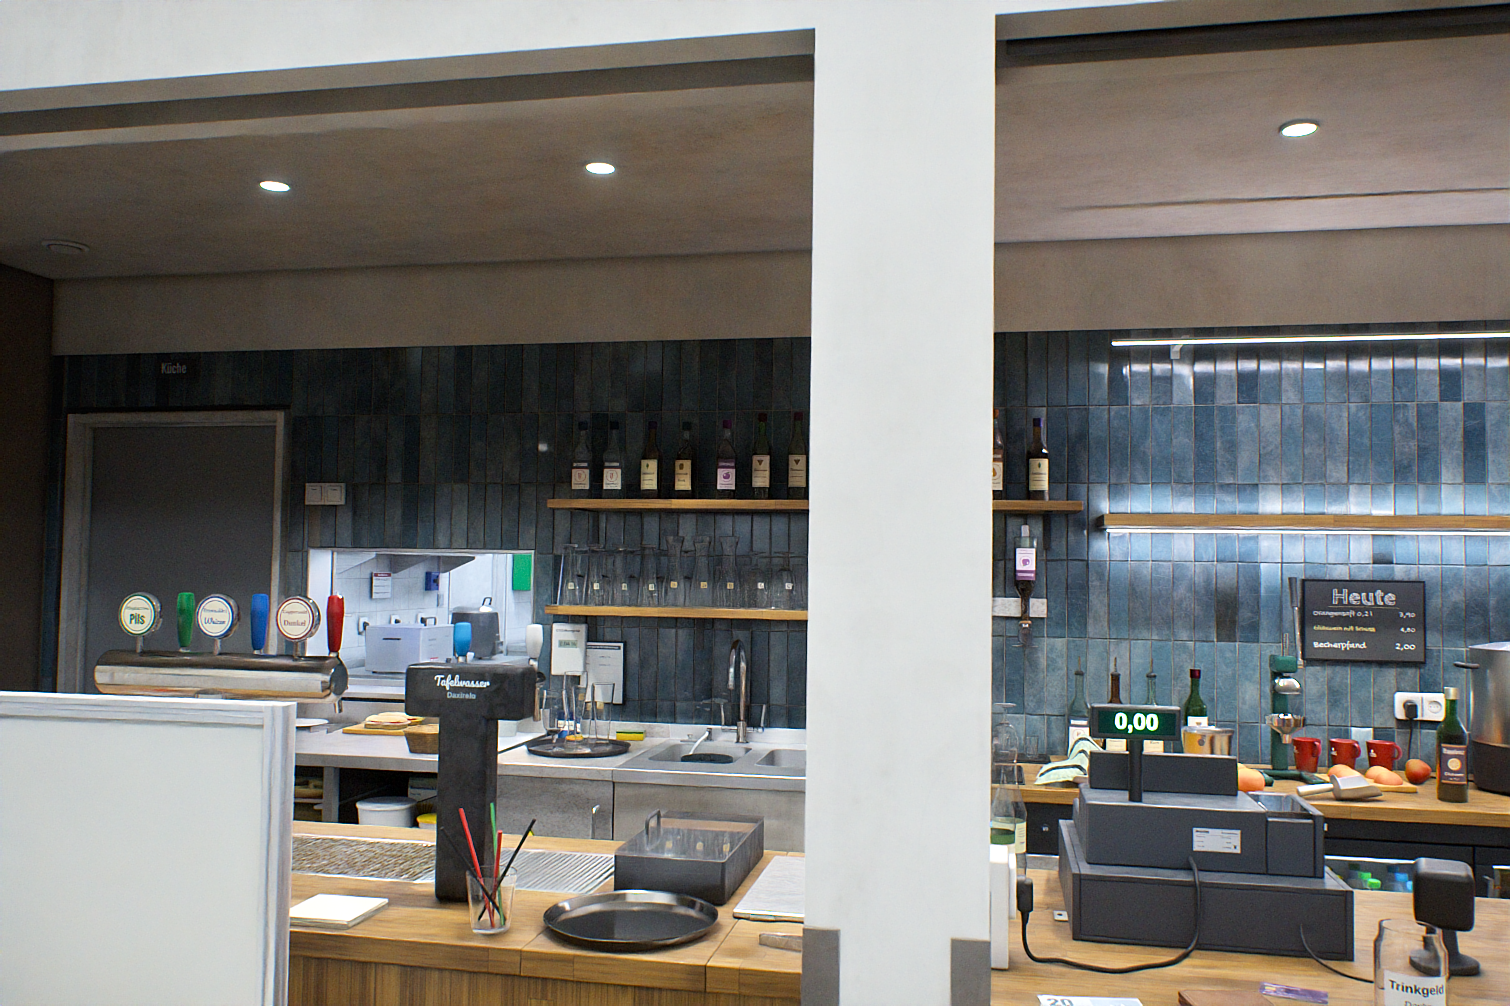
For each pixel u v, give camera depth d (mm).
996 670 3936
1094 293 3928
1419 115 2843
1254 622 3783
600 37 1055
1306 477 3772
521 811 3580
